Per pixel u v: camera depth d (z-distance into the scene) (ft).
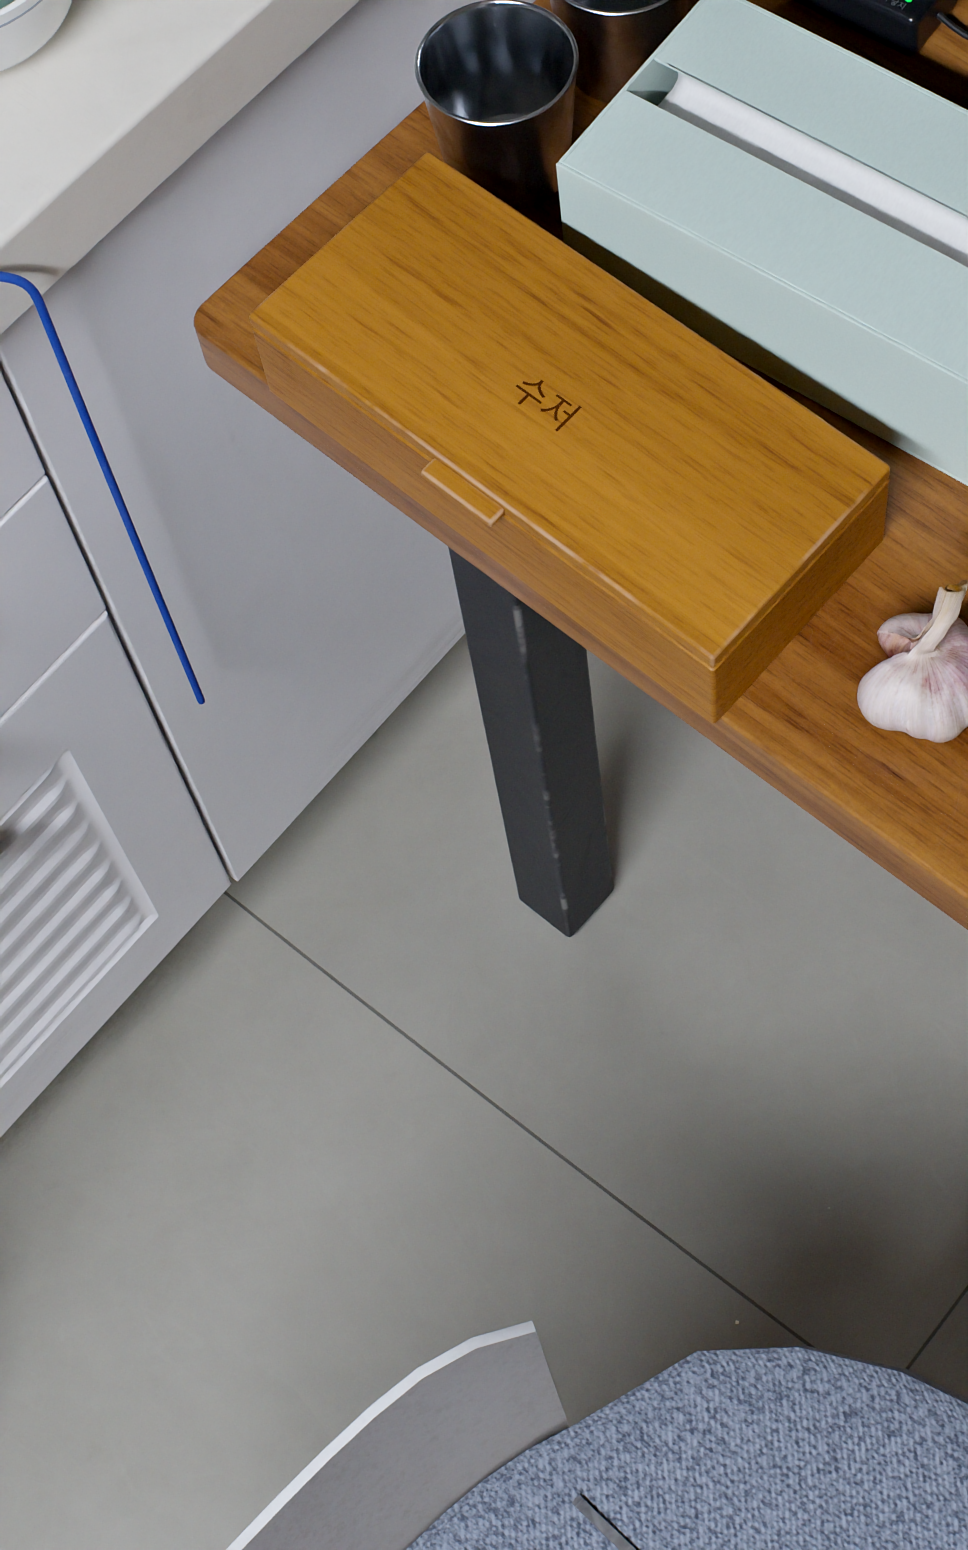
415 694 6.173
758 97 3.653
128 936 5.261
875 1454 3.683
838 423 3.661
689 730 6.104
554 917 5.756
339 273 3.579
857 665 3.465
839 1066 5.672
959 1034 5.701
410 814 6.013
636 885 5.907
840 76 3.669
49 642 4.340
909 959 5.795
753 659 3.394
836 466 3.396
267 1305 5.429
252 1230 5.515
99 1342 5.393
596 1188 5.546
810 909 5.865
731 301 3.604
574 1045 5.715
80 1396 5.333
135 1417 5.308
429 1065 5.700
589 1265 5.459
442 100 3.828
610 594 3.347
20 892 4.774
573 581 3.403
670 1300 5.415
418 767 6.074
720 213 3.550
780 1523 3.635
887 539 3.563
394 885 5.923
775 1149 5.580
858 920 5.847
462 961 5.824
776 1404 3.727
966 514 3.580
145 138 3.651
